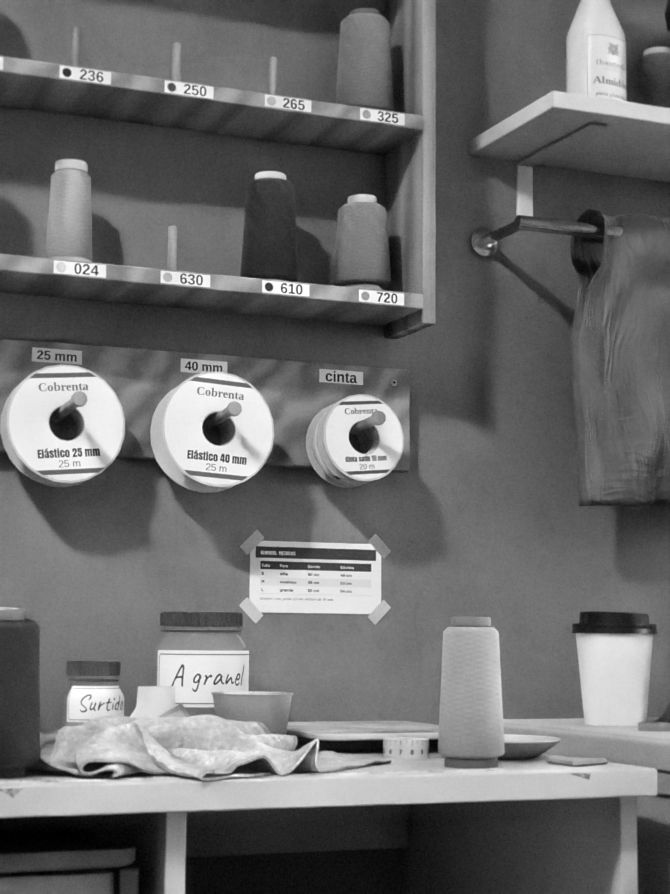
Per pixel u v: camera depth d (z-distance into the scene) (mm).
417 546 1781
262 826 1650
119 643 1643
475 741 1313
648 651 1612
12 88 1602
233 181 1746
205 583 1685
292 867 1687
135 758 1222
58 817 1405
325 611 1731
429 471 1797
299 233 1768
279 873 1681
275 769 1225
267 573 1710
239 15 1770
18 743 1188
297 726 1587
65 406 1566
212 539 1693
